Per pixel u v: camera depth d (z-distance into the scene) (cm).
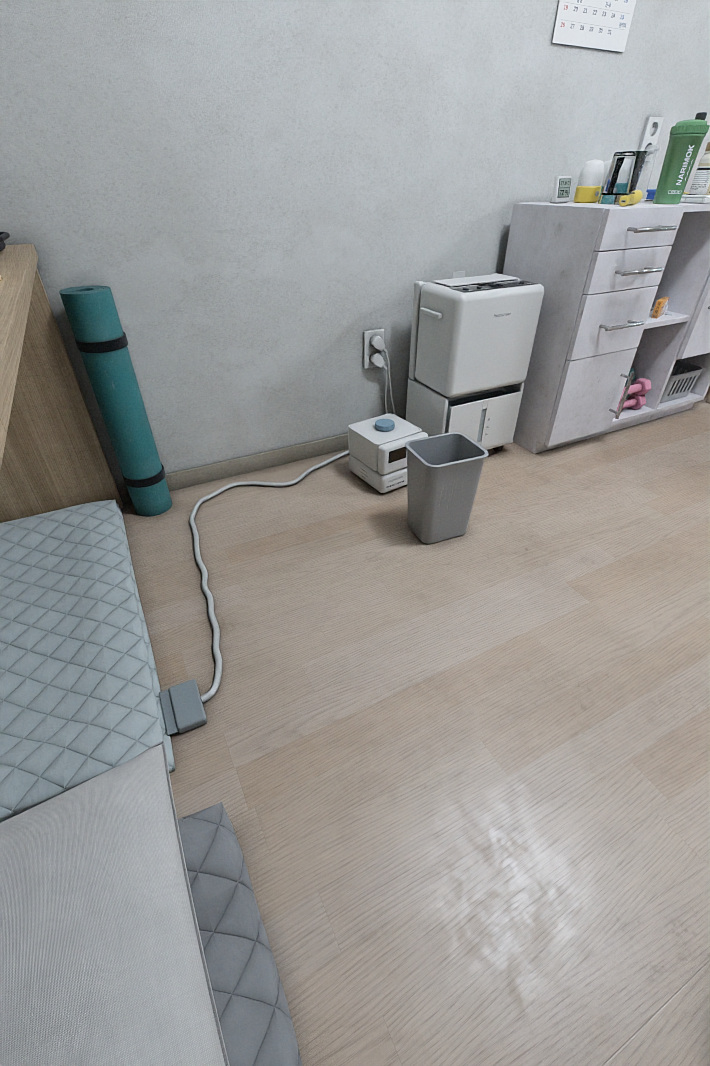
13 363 44.0
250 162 118.5
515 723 88.8
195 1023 44.9
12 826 55.0
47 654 97.5
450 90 130.5
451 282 140.9
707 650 102.3
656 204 141.4
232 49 106.1
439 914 65.9
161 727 87.0
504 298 137.3
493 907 66.5
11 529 127.9
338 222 135.4
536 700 92.7
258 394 151.7
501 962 61.8
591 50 142.2
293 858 71.3
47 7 91.1
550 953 62.5
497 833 74.0
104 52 97.5
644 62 151.8
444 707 91.5
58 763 76.8
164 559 127.1
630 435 186.8
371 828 74.6
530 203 148.4
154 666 97.8
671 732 87.3
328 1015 58.0
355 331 155.4
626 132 162.1
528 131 146.5
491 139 142.6
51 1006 43.0
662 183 139.8
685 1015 57.9
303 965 61.7
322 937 63.9
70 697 89.1
